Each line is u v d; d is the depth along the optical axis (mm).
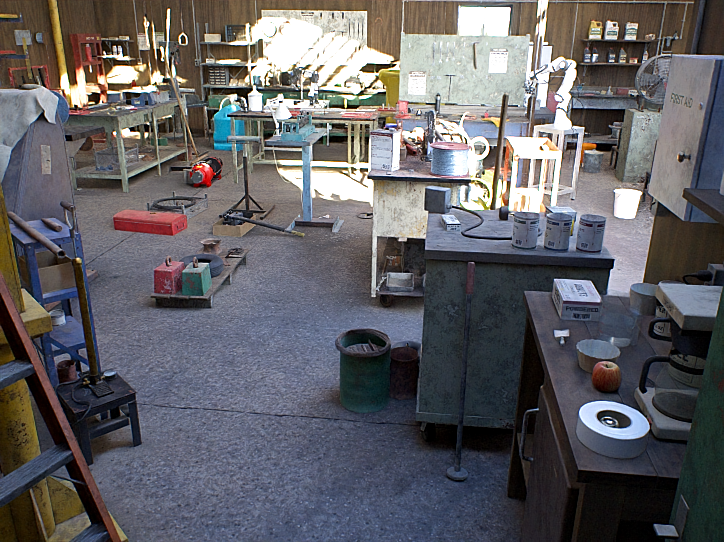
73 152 4828
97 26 11239
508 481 2668
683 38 10258
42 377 1902
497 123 7348
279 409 3266
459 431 2739
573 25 10372
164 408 3259
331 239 5931
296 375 3589
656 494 1409
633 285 2245
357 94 10472
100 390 2864
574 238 2768
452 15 10524
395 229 4164
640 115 8070
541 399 1888
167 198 6727
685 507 1012
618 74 10553
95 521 2103
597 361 1779
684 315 1396
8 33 9007
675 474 1399
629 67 10497
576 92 10296
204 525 2497
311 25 10804
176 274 4390
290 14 10782
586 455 1456
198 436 3040
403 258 4627
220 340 3978
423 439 3033
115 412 3147
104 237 5887
